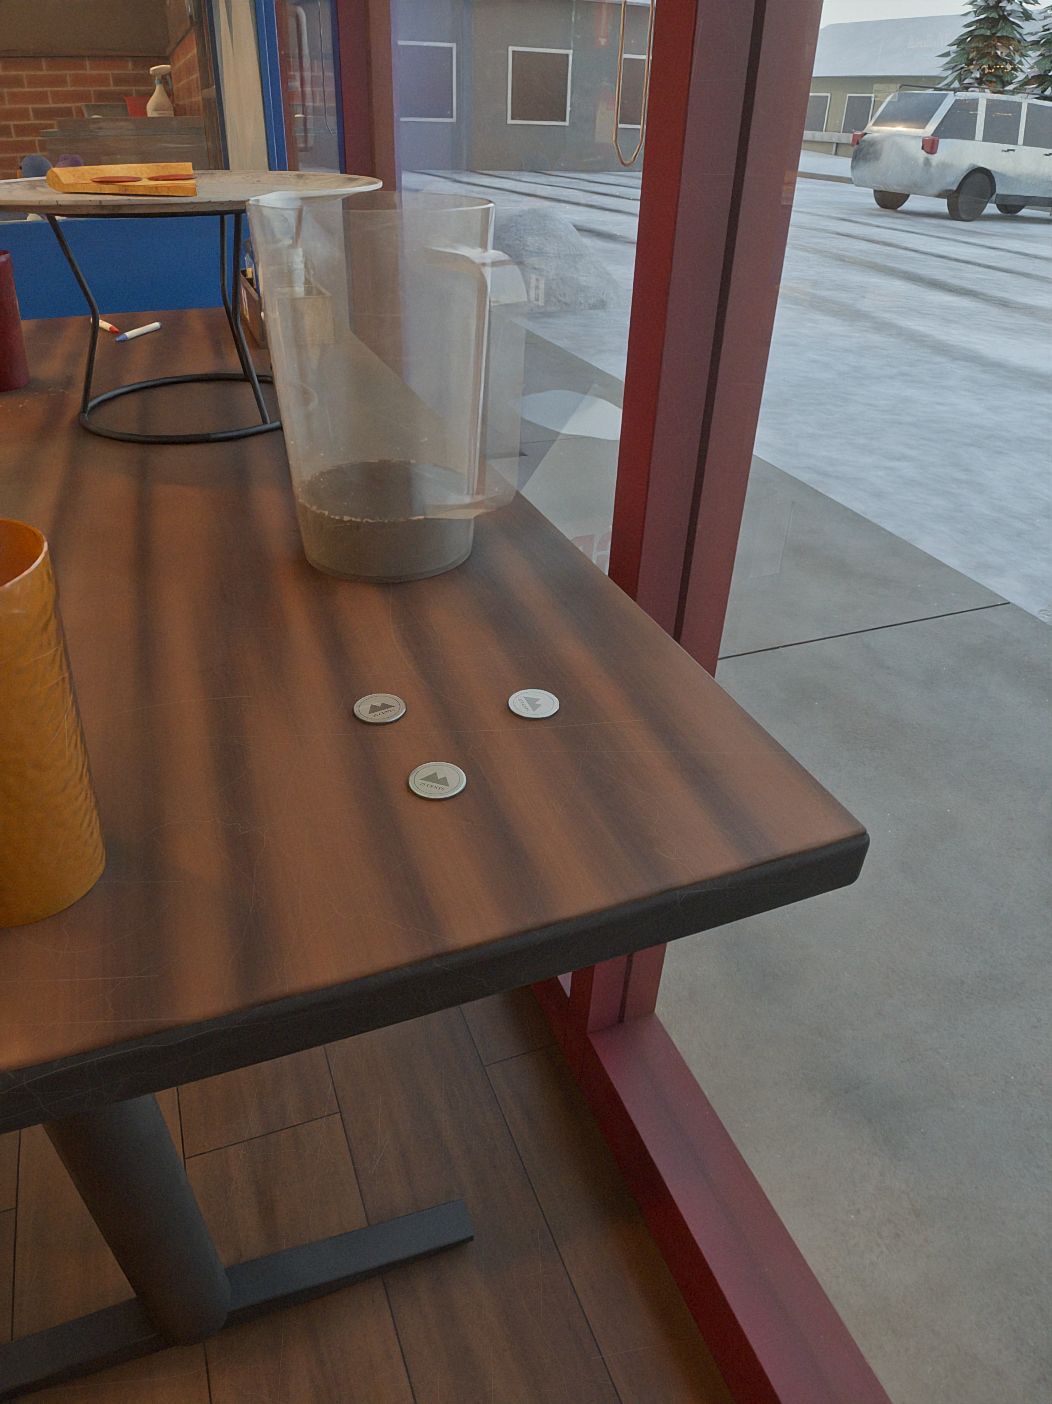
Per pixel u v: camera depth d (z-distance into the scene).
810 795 0.376
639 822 0.359
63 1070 0.264
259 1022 0.283
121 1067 0.271
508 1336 0.842
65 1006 0.276
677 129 0.529
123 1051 0.269
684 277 0.574
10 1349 0.777
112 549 0.559
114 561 0.545
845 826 0.360
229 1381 0.799
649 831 0.354
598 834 0.352
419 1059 1.099
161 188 0.694
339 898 0.320
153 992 0.282
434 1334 0.841
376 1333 0.840
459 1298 0.870
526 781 0.378
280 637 0.473
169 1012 0.276
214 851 0.337
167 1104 1.034
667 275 0.572
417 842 0.345
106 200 0.568
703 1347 0.837
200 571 0.536
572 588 0.530
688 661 0.464
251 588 0.519
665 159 0.547
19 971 0.287
